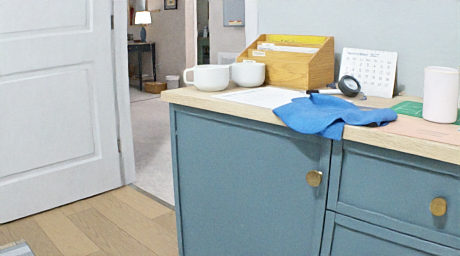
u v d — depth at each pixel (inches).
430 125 24.46
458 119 26.29
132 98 212.78
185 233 43.24
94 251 62.55
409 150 21.87
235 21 148.69
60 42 71.93
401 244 24.13
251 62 44.18
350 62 38.27
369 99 34.58
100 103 82.19
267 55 44.52
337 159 26.71
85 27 75.91
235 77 41.12
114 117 85.63
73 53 74.76
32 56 67.85
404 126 24.25
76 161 80.48
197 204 40.32
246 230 35.61
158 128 146.71
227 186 36.27
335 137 25.24
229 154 35.18
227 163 35.62
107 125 84.60
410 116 27.60
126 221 74.28
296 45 43.32
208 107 34.57
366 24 40.38
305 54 40.61
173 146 40.76
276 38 47.23
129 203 82.53
